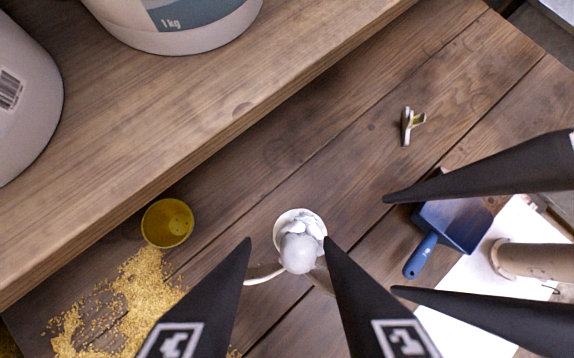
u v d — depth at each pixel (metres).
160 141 0.136
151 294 0.496
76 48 0.149
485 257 0.701
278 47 0.158
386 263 0.542
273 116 0.621
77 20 0.154
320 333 0.498
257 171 0.581
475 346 0.639
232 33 0.150
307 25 0.164
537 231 0.731
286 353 0.485
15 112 0.111
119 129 0.137
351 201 0.575
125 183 0.129
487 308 0.091
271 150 0.597
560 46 0.975
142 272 0.508
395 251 0.550
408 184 0.594
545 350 0.079
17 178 0.127
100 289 0.496
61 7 0.156
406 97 0.660
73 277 0.499
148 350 0.063
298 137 0.610
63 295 0.489
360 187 0.585
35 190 0.126
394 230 0.562
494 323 0.089
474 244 0.481
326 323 0.504
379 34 0.711
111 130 0.136
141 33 0.132
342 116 0.633
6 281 0.114
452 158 0.619
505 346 0.643
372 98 0.652
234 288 0.097
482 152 0.629
